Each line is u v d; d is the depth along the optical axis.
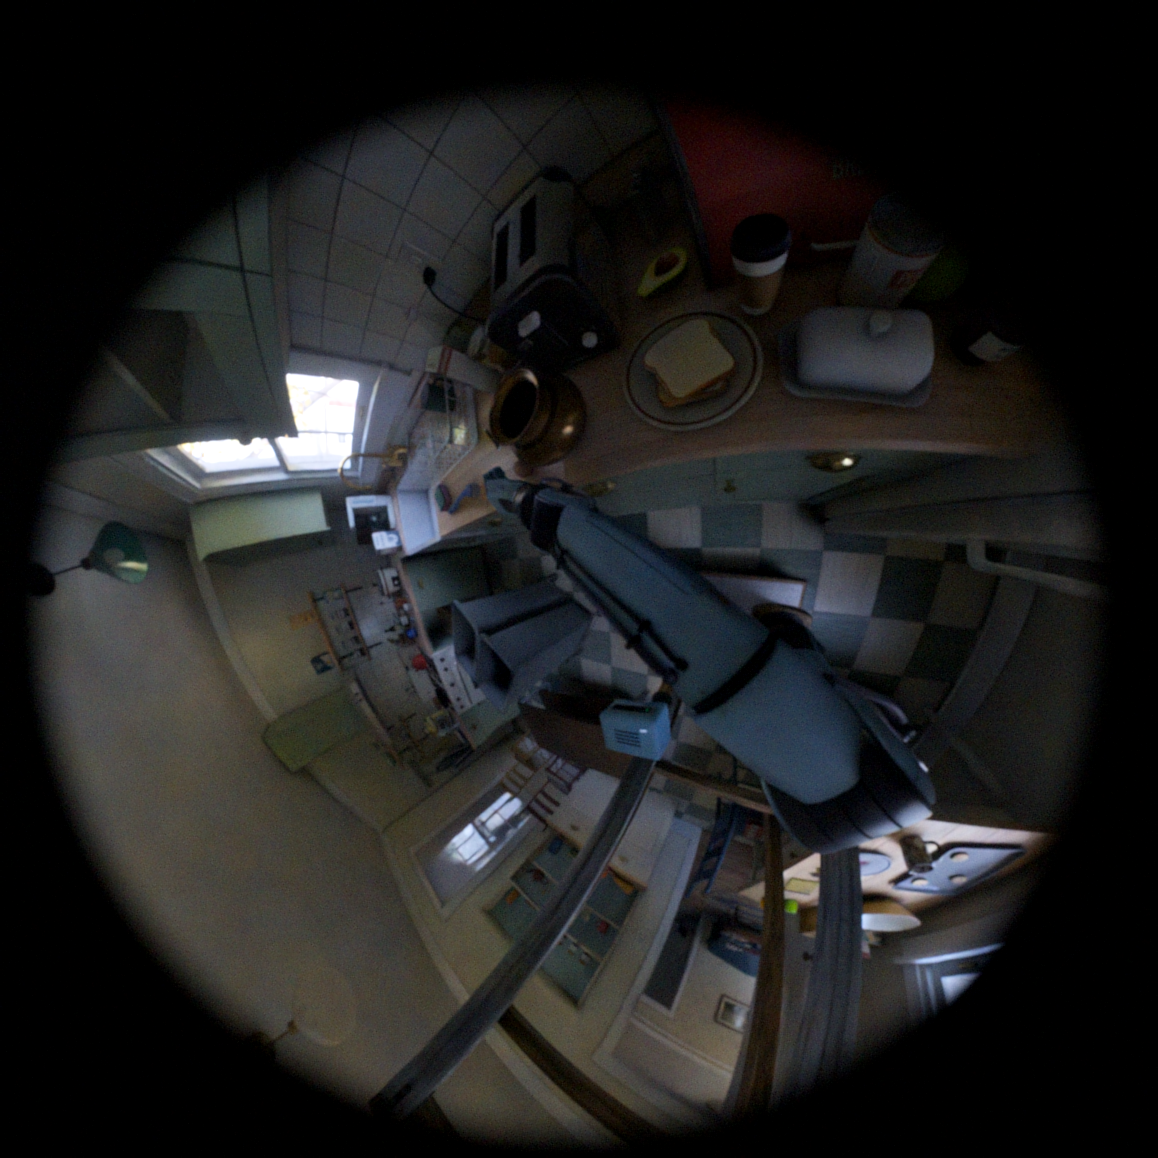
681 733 1.438
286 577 1.089
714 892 1.796
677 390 0.204
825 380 0.104
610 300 0.170
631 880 1.106
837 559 0.618
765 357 0.140
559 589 1.550
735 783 0.960
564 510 0.215
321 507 0.914
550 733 1.760
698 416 0.218
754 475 0.366
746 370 0.156
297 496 0.778
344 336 0.222
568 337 0.209
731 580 0.839
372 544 1.664
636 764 0.388
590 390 0.296
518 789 2.370
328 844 0.771
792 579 0.676
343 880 0.634
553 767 2.702
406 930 0.668
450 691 1.900
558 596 1.493
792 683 0.082
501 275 0.135
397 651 1.969
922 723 0.395
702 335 0.151
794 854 0.462
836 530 0.489
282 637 1.087
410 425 0.731
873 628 0.560
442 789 2.321
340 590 1.397
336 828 0.979
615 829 0.284
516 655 0.938
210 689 0.477
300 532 0.840
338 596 1.390
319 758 1.252
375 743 1.661
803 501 0.566
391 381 0.438
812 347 0.085
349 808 1.357
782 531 0.746
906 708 0.462
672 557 0.155
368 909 0.593
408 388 0.506
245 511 0.552
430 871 1.295
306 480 0.752
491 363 0.319
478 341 0.270
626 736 0.324
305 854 0.535
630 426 0.288
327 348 0.226
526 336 0.202
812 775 0.070
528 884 1.290
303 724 1.047
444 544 1.128
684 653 0.118
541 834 1.806
